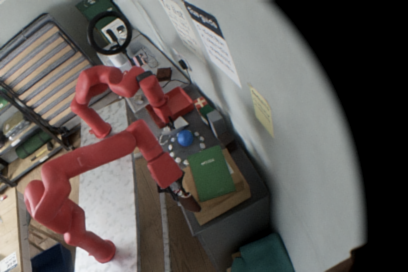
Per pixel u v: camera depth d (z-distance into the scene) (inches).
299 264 32.16
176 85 54.29
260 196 36.12
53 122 105.68
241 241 48.23
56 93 94.88
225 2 14.92
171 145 50.23
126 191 59.50
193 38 30.70
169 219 79.49
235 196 36.87
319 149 14.25
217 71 30.94
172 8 28.91
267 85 18.35
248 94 24.84
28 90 92.93
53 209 39.10
